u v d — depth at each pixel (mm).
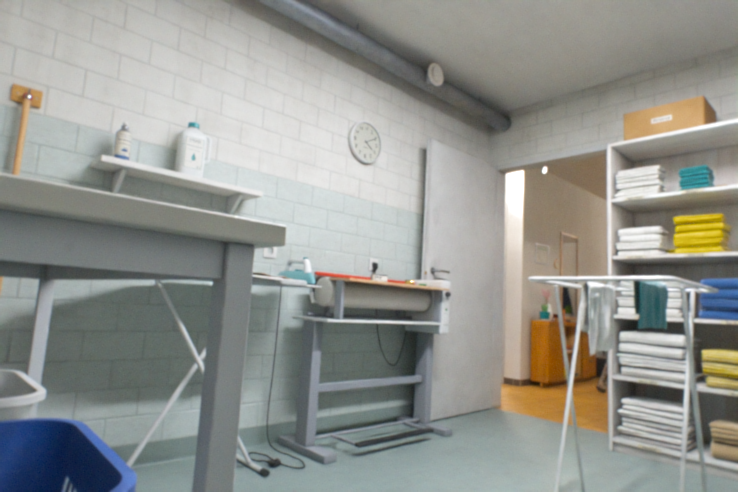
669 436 2703
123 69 2191
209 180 2261
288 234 2761
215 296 642
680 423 2644
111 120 2147
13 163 1863
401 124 3486
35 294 1918
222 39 2540
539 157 3904
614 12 2766
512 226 5504
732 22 2795
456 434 3029
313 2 2834
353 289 2691
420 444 2759
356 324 3083
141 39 2253
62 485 855
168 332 2269
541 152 3909
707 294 2641
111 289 2109
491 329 3948
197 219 574
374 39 3190
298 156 2839
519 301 5319
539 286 5600
